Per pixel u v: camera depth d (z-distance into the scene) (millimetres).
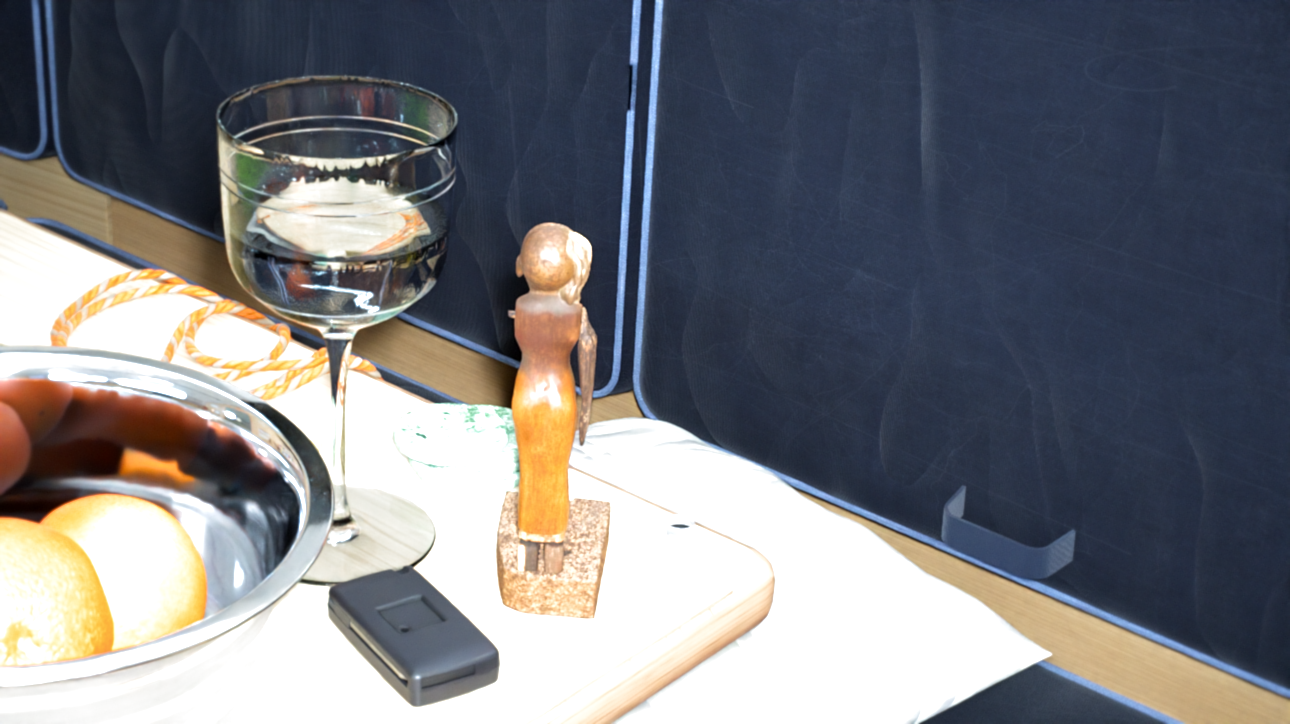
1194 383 1318
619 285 1599
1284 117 1231
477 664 835
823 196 1448
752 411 1550
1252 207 1257
